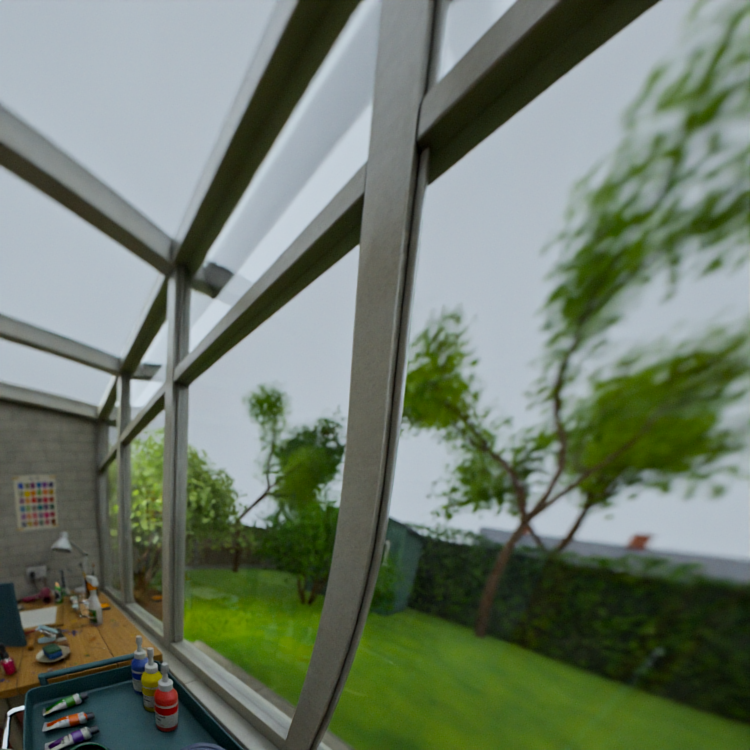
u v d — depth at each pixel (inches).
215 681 28.51
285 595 212.72
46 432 48.26
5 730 16.60
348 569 12.36
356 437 9.31
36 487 53.95
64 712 21.72
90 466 58.64
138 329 23.05
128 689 25.75
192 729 20.80
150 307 19.21
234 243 11.53
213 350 15.57
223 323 12.77
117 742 18.98
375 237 4.23
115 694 24.84
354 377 7.96
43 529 60.15
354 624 13.30
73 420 49.99
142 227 10.74
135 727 20.70
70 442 52.67
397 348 6.25
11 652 32.37
